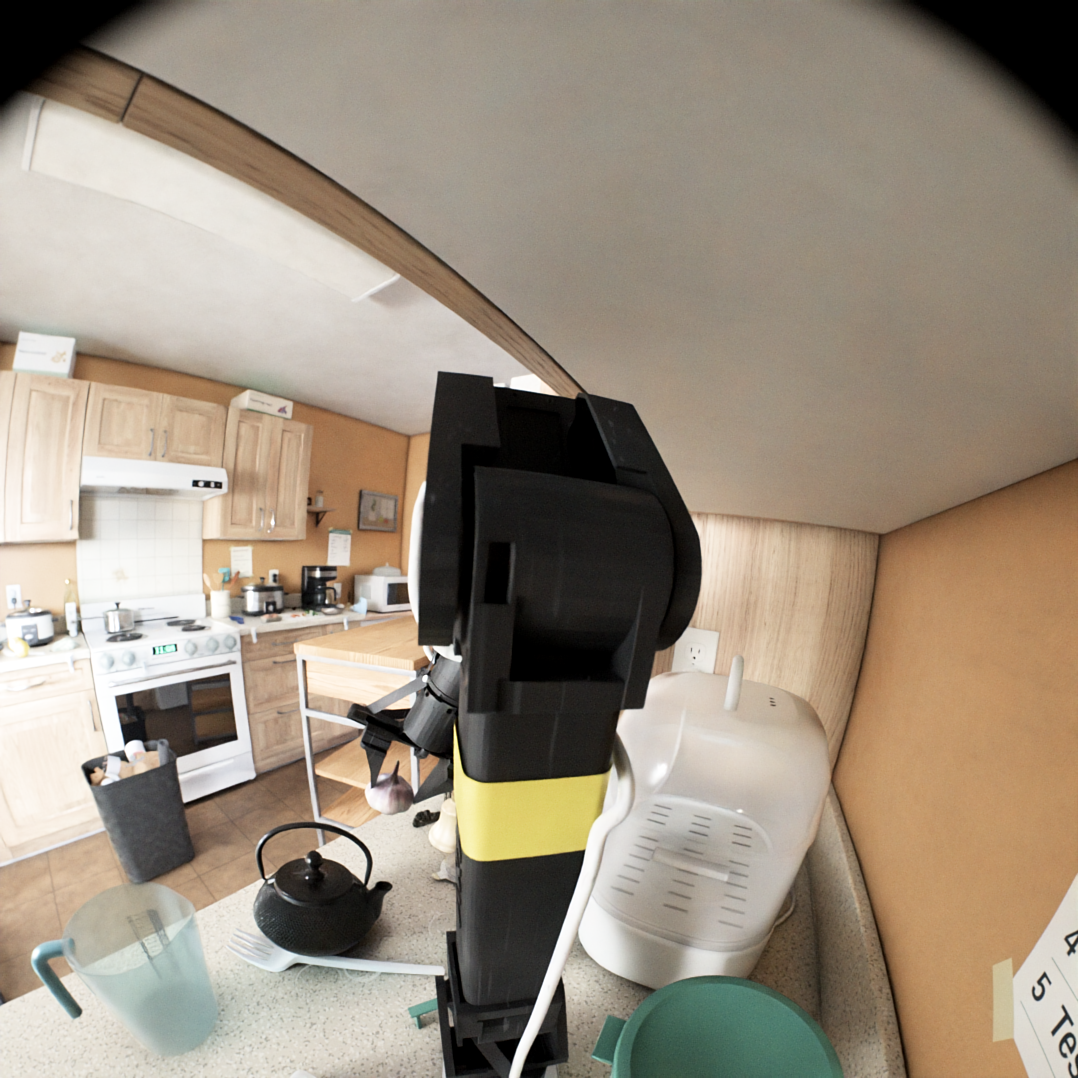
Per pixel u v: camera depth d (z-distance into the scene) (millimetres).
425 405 2651
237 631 1856
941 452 172
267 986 275
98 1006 186
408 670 1260
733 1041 167
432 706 396
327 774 1476
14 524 991
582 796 141
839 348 118
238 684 1902
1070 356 56
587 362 179
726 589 612
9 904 760
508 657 113
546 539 107
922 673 311
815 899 412
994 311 62
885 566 452
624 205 76
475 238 94
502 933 159
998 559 193
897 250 61
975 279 55
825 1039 154
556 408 165
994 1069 76
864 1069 158
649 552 115
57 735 1133
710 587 624
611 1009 301
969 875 167
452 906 425
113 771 1125
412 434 3365
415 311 1449
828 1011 251
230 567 2293
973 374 95
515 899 153
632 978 321
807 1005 276
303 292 1211
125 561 1686
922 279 66
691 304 118
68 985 187
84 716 1241
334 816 1540
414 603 189
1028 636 156
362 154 58
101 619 1577
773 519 539
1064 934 76
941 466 191
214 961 281
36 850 1041
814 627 550
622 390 209
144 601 1784
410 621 1991
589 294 122
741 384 174
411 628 1800
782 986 304
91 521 1472
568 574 110
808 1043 155
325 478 2790
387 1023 269
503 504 106
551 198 76
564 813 142
